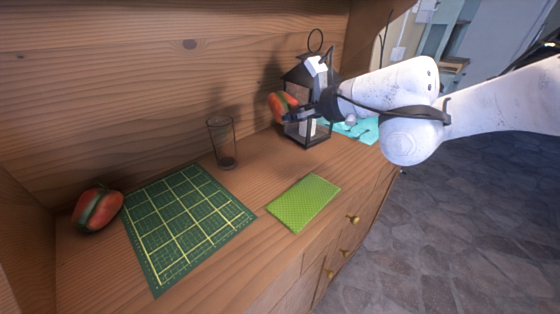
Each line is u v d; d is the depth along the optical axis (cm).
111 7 36.3
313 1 69.1
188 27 46.2
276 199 47.6
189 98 53.4
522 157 214.5
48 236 37.4
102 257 36.5
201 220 42.9
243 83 63.3
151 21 41.1
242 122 69.8
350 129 78.3
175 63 47.5
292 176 55.3
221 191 50.1
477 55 210.7
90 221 37.5
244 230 41.2
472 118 29.1
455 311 101.4
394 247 130.3
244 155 63.8
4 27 29.4
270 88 72.3
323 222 42.8
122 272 34.3
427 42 184.9
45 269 32.0
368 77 30.8
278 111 48.5
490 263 121.4
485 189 174.2
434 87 26.3
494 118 26.9
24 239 31.0
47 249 35.1
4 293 24.0
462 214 152.2
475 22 202.4
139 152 50.3
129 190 50.8
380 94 28.9
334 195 48.9
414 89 25.5
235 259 36.2
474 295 107.2
